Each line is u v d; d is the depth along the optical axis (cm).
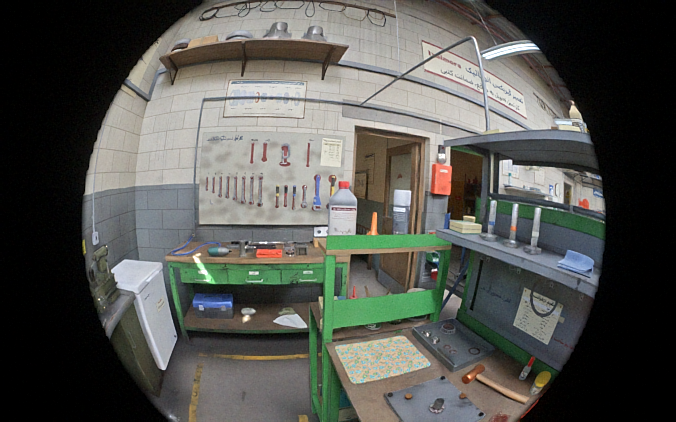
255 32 201.8
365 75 245.3
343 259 212.0
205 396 126.7
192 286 227.0
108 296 90.2
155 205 205.5
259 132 222.9
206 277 183.3
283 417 127.1
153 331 133.3
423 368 74.4
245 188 228.0
